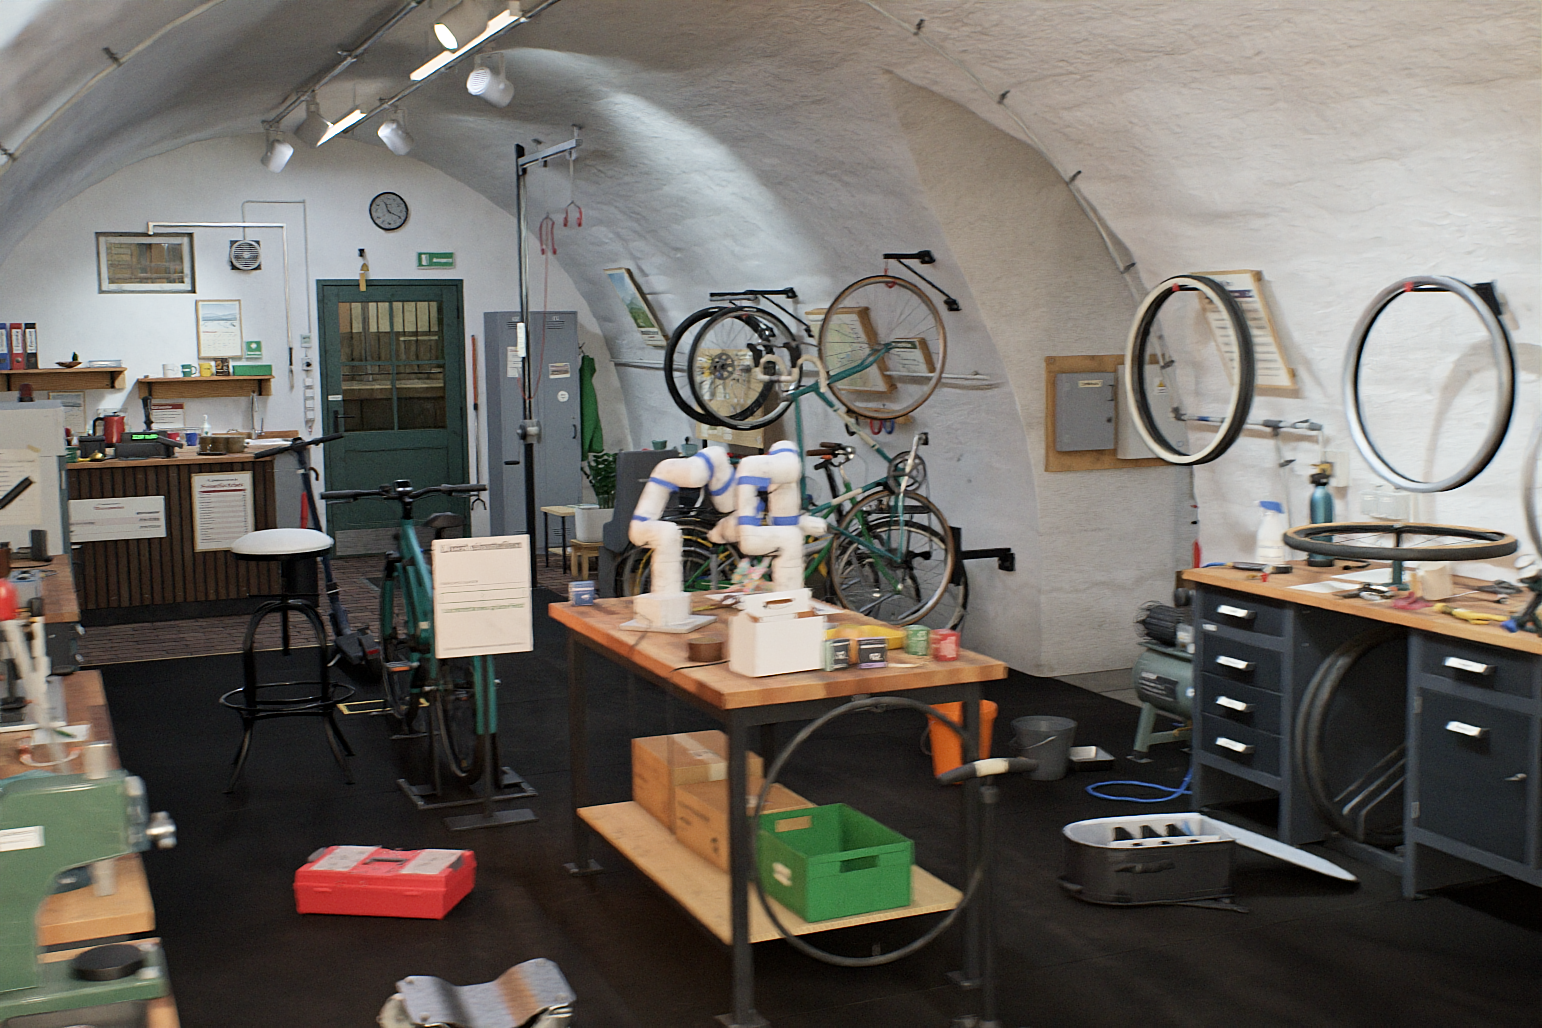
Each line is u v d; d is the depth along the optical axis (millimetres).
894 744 6897
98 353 11864
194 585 10115
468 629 5806
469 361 12905
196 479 10041
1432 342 5458
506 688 8064
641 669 4673
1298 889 5089
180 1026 4202
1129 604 8312
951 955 4600
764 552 4695
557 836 5720
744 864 4108
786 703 4118
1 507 4584
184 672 8549
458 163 12163
